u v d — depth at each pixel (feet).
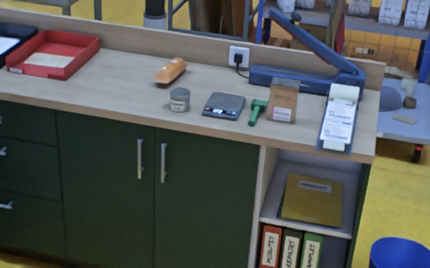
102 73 8.851
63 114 8.248
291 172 9.401
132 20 19.050
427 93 14.332
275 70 8.773
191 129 7.817
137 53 9.491
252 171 7.973
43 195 8.981
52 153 8.591
